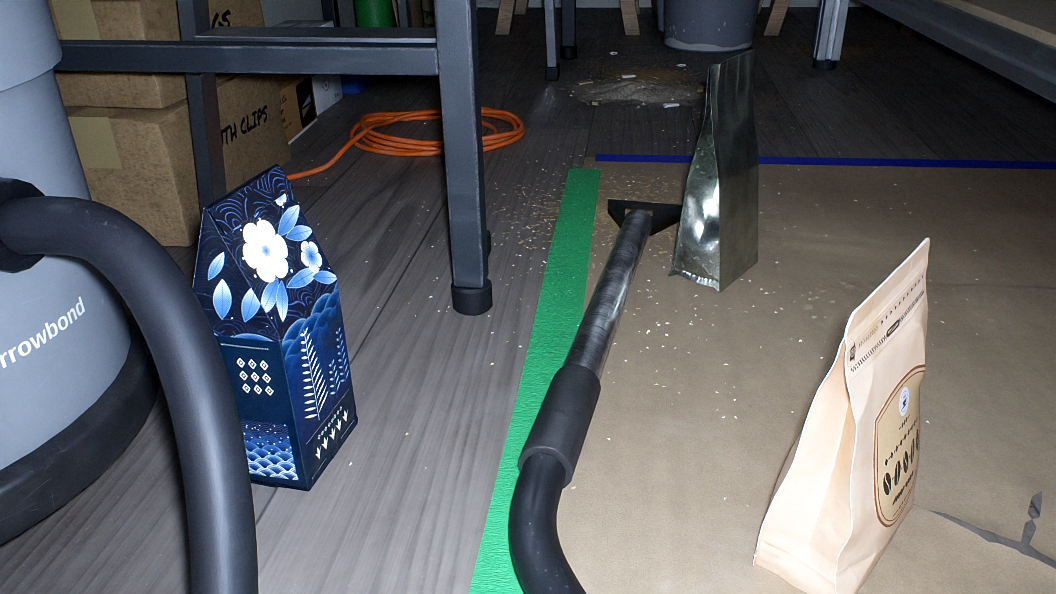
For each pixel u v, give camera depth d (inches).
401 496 22.85
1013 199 41.98
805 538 19.36
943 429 25.10
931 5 45.19
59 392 19.85
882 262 35.66
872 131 53.16
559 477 21.76
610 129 54.71
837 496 18.46
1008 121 54.55
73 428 20.22
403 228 40.09
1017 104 58.28
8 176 17.88
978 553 20.58
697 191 32.63
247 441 22.63
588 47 79.99
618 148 50.96
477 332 30.91
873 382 17.35
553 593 18.10
